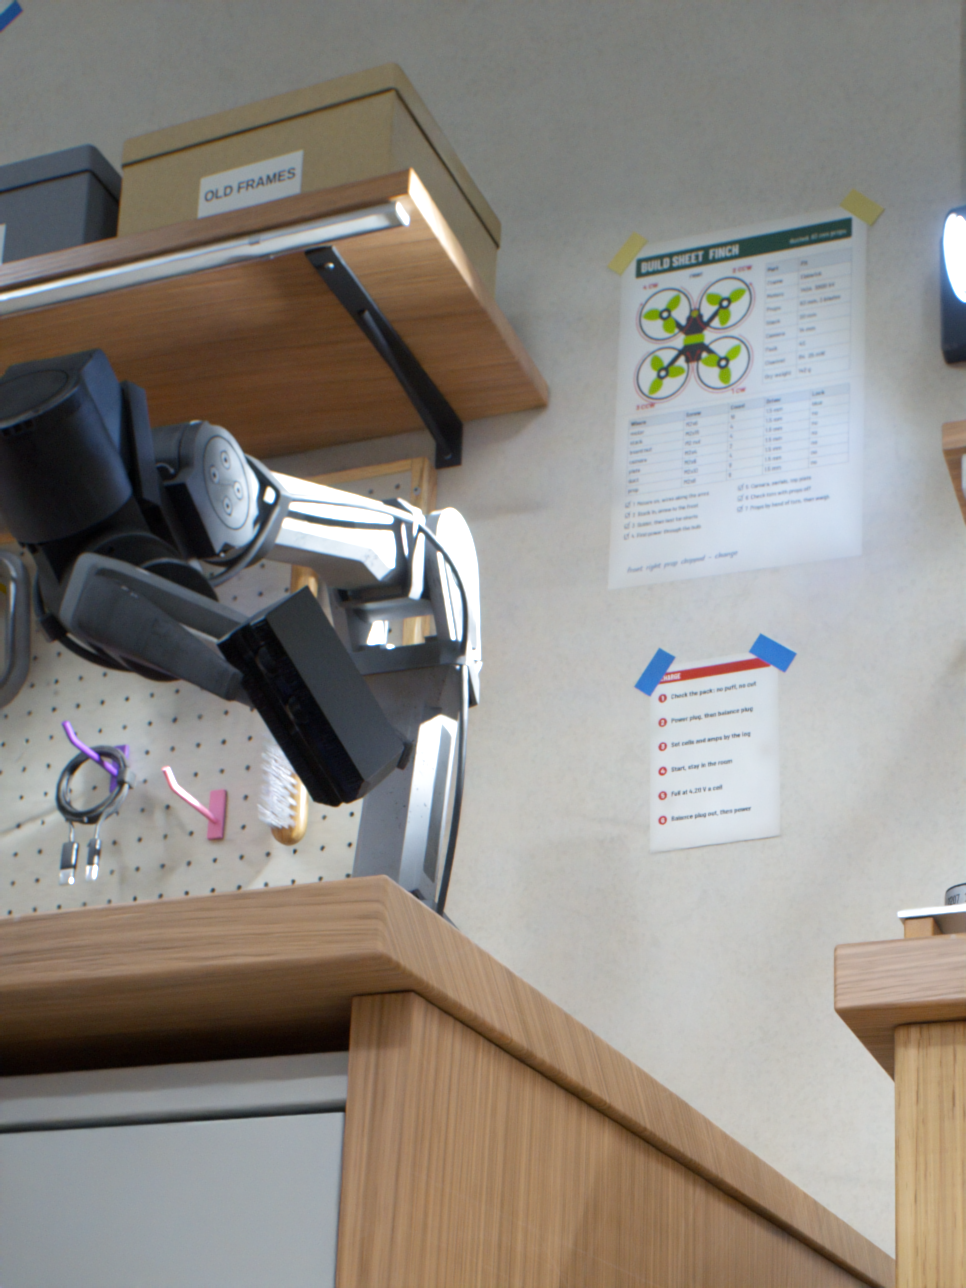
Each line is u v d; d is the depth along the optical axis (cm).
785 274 143.1
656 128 149.7
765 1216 91.9
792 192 144.4
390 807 112.4
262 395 146.4
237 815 145.9
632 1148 73.2
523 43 155.8
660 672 139.3
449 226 137.2
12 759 154.2
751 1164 88.1
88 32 172.1
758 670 136.8
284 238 127.8
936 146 141.2
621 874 137.0
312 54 162.9
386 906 52.5
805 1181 127.8
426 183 133.9
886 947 76.0
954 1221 75.1
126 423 82.7
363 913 52.5
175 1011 57.8
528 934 138.4
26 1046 62.2
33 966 55.8
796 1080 129.5
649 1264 74.6
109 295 134.9
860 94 144.3
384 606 114.5
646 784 137.9
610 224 149.2
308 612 69.1
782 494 139.2
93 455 79.2
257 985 55.0
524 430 147.8
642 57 151.6
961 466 112.7
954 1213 75.1
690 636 139.3
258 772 146.1
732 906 133.7
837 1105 128.2
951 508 134.7
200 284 133.5
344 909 52.7
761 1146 129.3
